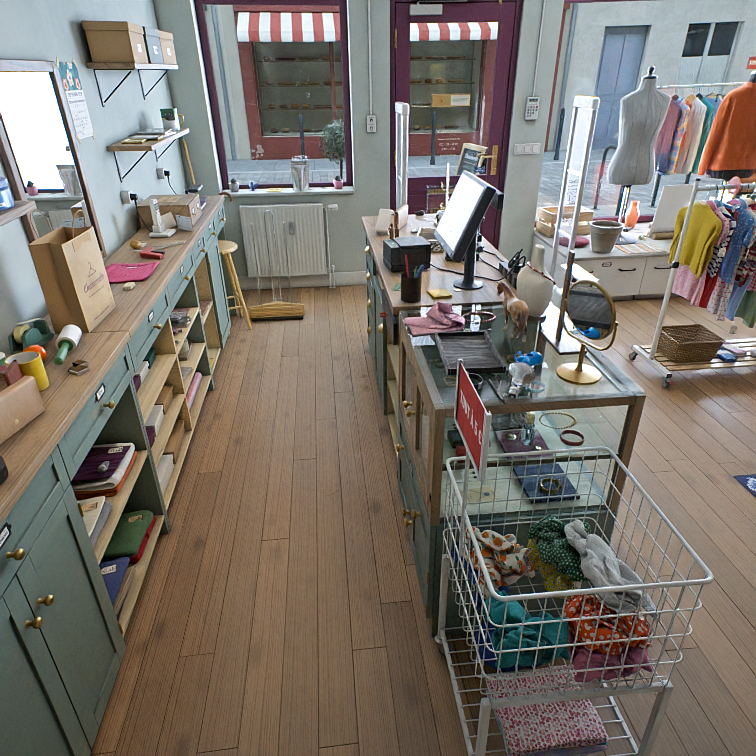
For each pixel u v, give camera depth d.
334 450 2.838
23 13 2.151
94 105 2.748
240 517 2.420
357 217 4.782
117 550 2.032
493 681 1.568
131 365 1.964
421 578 1.935
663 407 3.166
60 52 2.430
